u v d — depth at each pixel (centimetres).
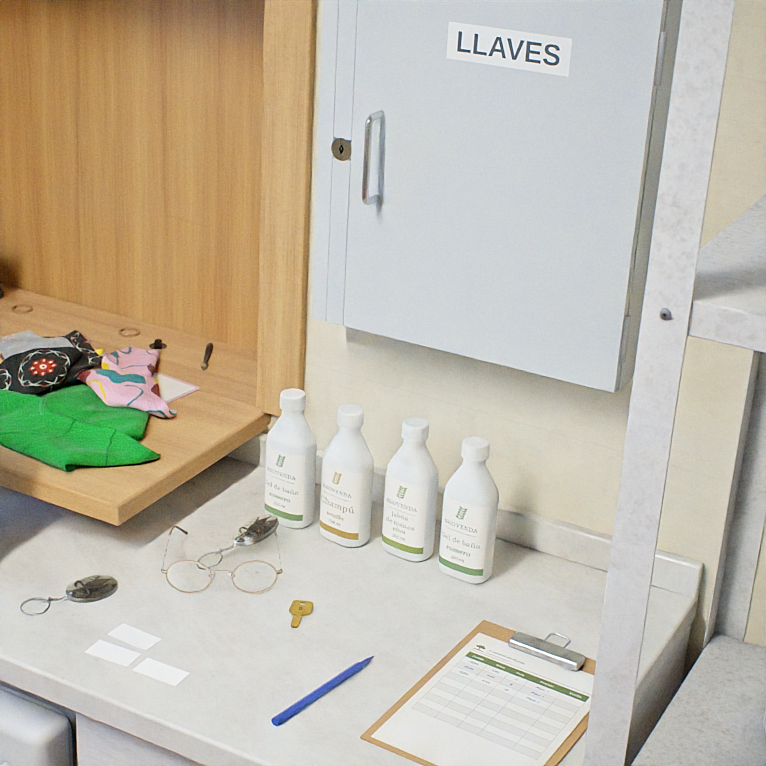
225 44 185.5
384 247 156.4
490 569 160.1
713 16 97.3
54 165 206.0
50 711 149.0
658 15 133.9
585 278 146.1
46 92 202.3
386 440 174.1
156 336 201.8
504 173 146.7
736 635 159.4
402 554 163.2
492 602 156.3
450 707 138.1
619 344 146.7
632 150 139.3
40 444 165.1
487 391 165.0
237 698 138.5
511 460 166.4
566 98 140.9
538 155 144.2
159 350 197.2
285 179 167.2
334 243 159.3
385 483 162.1
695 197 101.9
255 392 186.0
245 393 185.6
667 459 109.7
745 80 139.6
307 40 159.8
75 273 210.8
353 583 158.5
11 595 153.0
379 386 172.0
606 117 139.5
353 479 161.7
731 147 142.3
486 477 155.7
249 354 197.5
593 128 140.5
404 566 162.3
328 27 151.0
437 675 142.8
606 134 140.1
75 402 176.8
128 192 201.1
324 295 162.2
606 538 162.2
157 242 201.5
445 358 166.3
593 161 141.6
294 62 161.5
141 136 196.8
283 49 161.7
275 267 171.9
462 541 157.9
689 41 98.6
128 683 139.8
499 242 149.5
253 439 181.8
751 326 103.3
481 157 147.3
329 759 130.8
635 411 109.6
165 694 138.5
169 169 196.3
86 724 144.0
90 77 197.7
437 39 145.4
